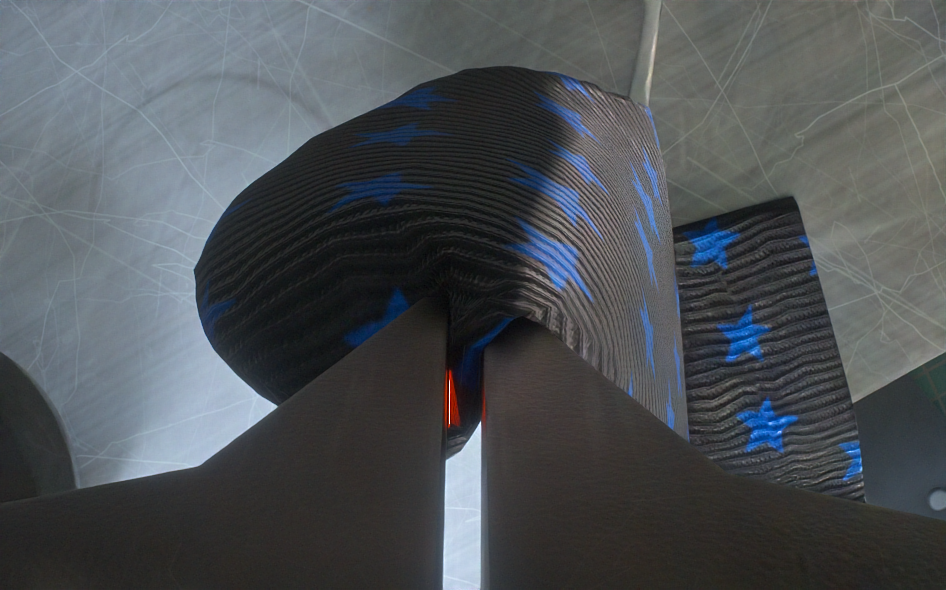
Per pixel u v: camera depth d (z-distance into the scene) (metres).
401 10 0.287
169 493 0.089
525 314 0.125
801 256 0.282
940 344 0.285
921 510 1.123
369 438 0.099
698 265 0.283
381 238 0.135
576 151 0.183
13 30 0.295
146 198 0.296
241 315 0.140
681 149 0.286
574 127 0.199
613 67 0.285
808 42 0.281
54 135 0.296
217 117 0.293
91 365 0.301
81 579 0.079
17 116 0.297
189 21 0.291
